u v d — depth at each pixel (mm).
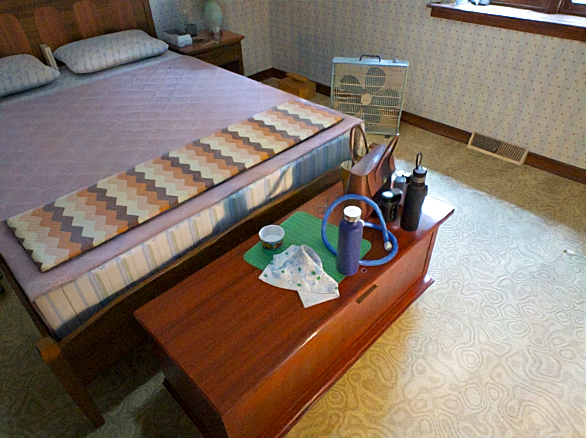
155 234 1381
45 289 1198
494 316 1838
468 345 1727
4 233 1402
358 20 3232
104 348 1366
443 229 2303
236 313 1245
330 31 3473
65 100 2292
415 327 1803
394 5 2965
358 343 1610
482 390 1575
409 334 1776
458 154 2925
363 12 3169
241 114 2093
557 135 2596
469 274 2036
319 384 1483
